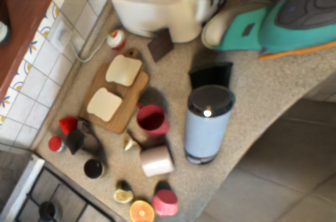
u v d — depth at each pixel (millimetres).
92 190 886
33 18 570
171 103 794
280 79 676
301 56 674
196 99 540
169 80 812
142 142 821
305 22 409
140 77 851
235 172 1388
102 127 912
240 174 1377
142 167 805
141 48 889
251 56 712
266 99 677
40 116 1001
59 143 936
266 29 444
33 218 1022
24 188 1025
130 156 834
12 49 590
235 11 697
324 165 1279
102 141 901
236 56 728
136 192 800
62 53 927
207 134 575
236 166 1390
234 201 1369
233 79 718
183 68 795
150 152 730
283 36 430
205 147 621
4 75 588
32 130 1005
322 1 403
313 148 1298
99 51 986
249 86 698
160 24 755
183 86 784
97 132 920
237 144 682
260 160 1353
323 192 1267
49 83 950
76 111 991
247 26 541
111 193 845
